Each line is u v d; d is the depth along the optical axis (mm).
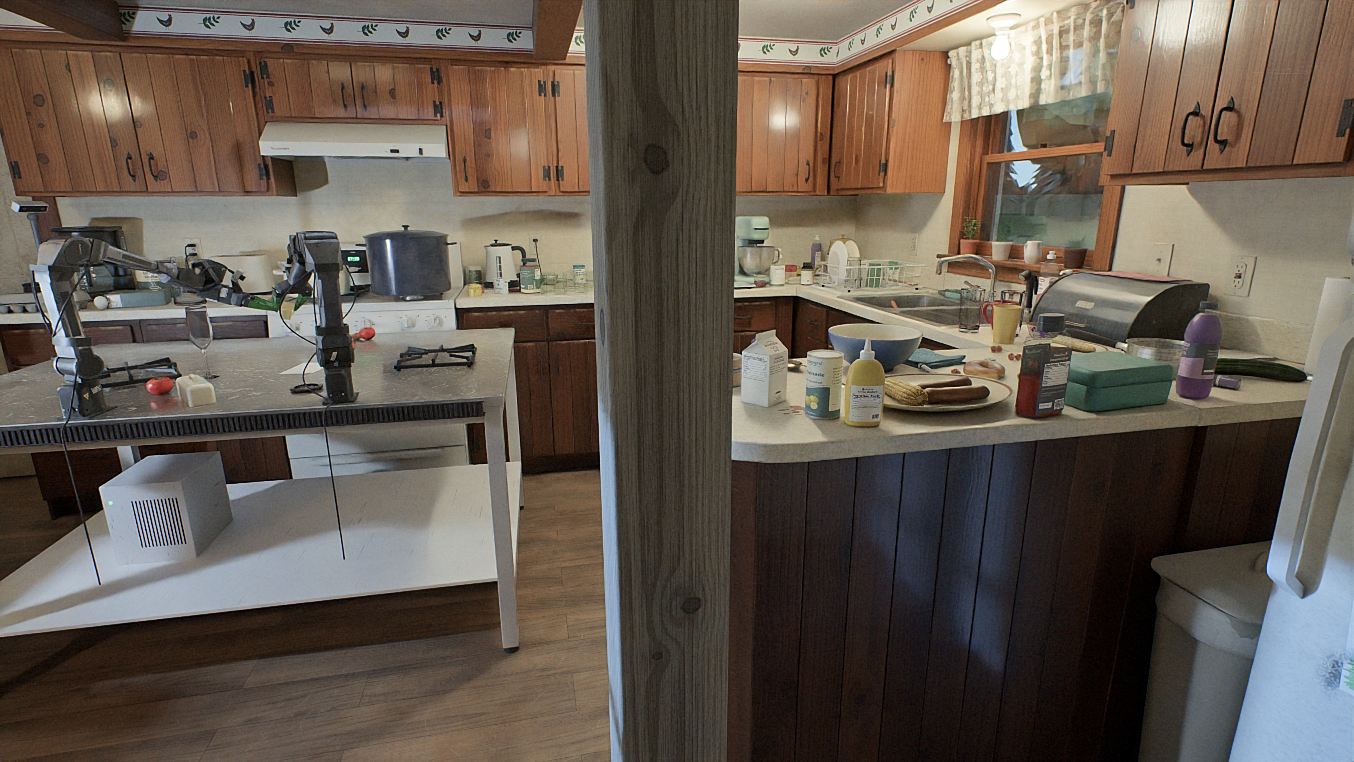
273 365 2182
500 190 3232
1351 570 1023
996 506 1351
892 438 1214
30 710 1817
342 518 2400
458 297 3075
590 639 2097
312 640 2100
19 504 3079
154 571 2058
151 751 1677
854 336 1789
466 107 3110
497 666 1977
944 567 1361
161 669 1973
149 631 2151
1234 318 1880
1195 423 1366
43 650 2062
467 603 2291
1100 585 1470
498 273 3382
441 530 2307
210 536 2228
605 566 1018
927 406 1363
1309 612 1083
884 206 3692
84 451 2848
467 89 3093
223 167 2956
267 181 3022
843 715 1399
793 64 3380
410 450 3081
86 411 1650
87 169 2849
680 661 936
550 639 2098
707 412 851
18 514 2978
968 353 1871
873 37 3057
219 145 2932
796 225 3946
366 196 3402
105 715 1797
